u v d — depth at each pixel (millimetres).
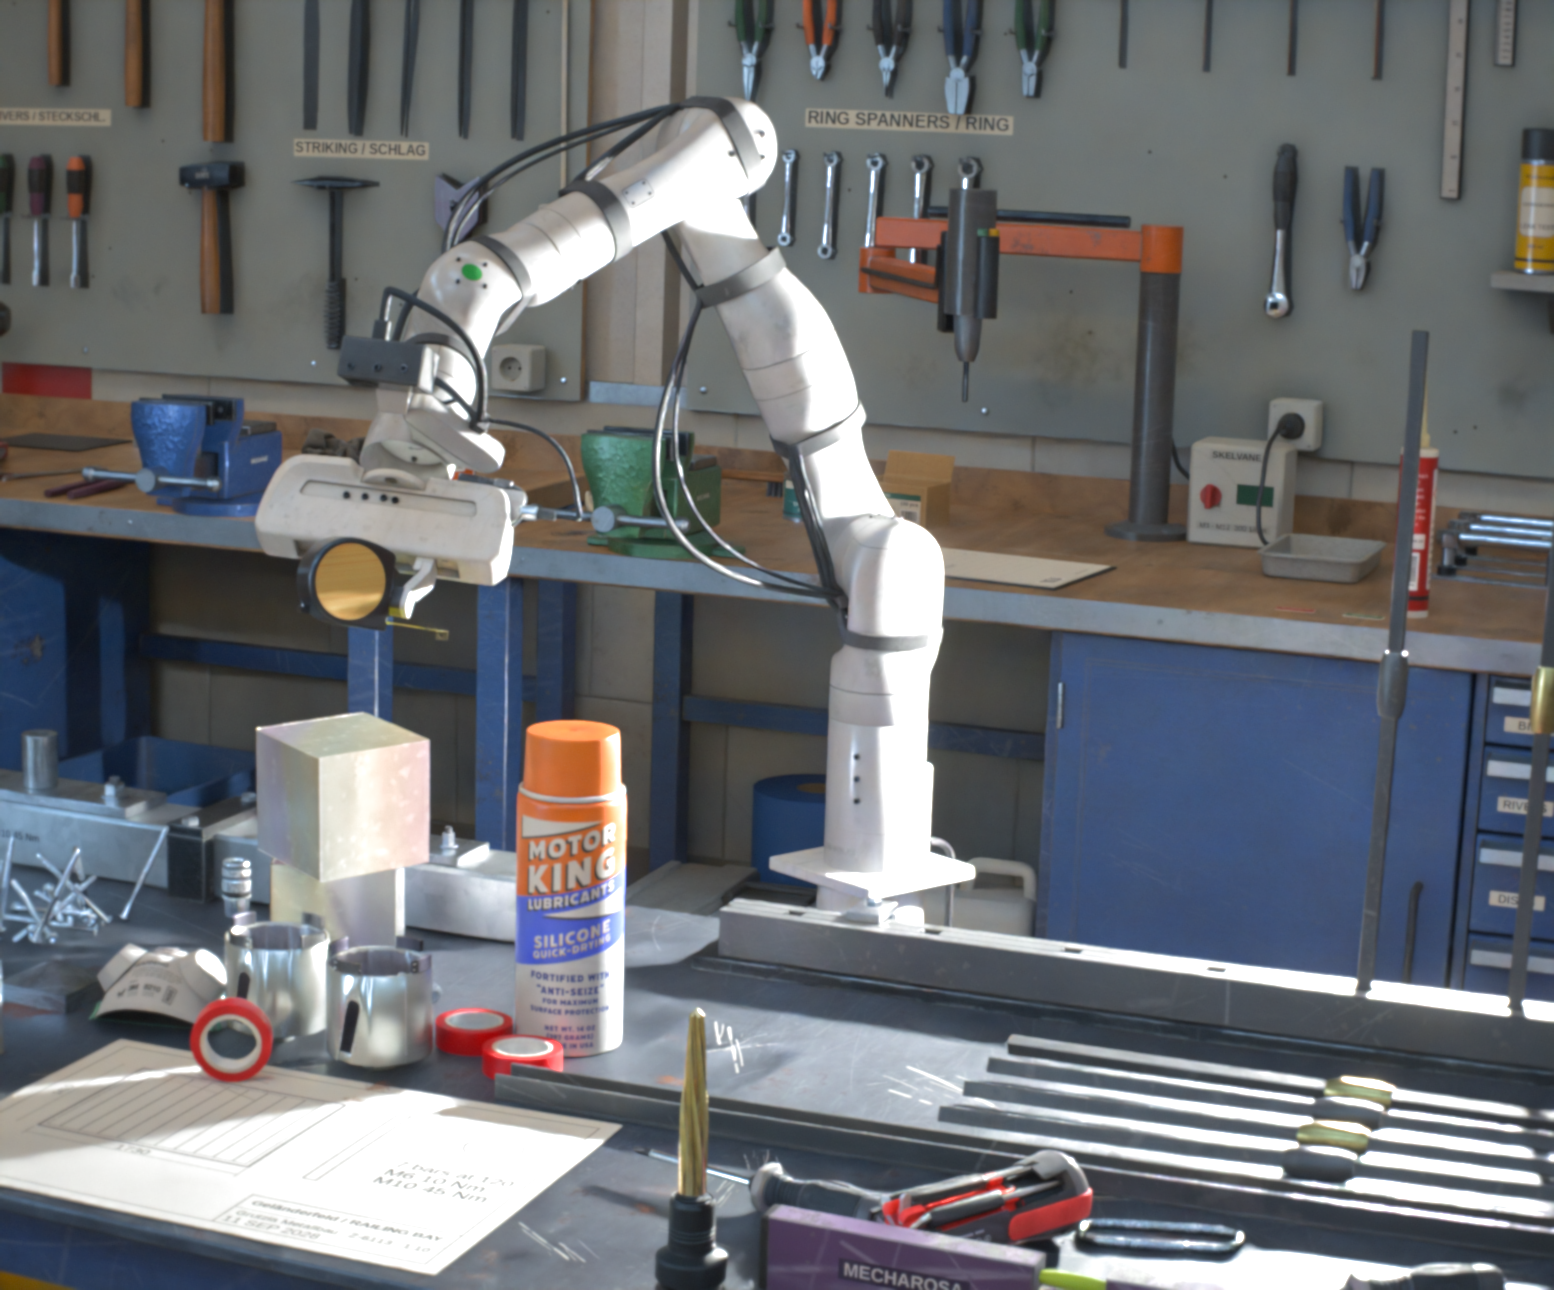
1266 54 4276
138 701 5102
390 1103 2079
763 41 4559
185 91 4953
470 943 2485
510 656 4107
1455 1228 1864
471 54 4745
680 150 2499
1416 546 3661
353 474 2276
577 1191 1927
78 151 5052
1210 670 3717
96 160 5041
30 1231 1902
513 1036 2183
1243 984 2273
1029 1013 2332
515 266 2385
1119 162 4384
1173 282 4215
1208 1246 1849
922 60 4470
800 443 2640
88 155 5045
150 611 5169
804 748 4748
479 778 4146
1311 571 3935
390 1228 1847
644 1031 2268
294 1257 1794
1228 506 4205
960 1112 2062
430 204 4815
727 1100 2063
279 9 4862
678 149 2499
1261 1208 1909
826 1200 1863
